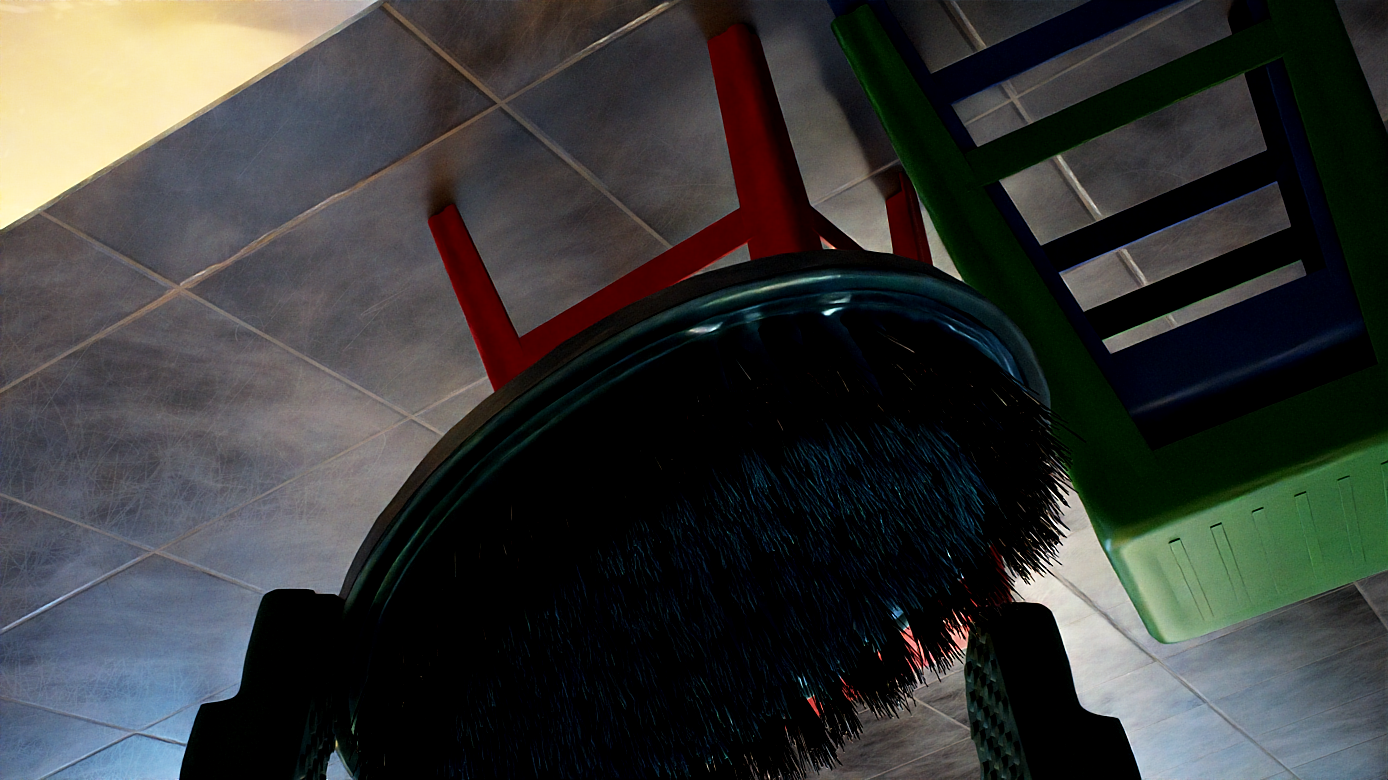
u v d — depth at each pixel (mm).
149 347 1699
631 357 254
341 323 1741
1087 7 1359
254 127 1481
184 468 1891
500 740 272
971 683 271
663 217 1722
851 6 1427
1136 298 1584
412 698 256
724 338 254
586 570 268
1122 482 1231
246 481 1943
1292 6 1298
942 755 3366
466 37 1451
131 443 1828
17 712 2273
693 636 257
